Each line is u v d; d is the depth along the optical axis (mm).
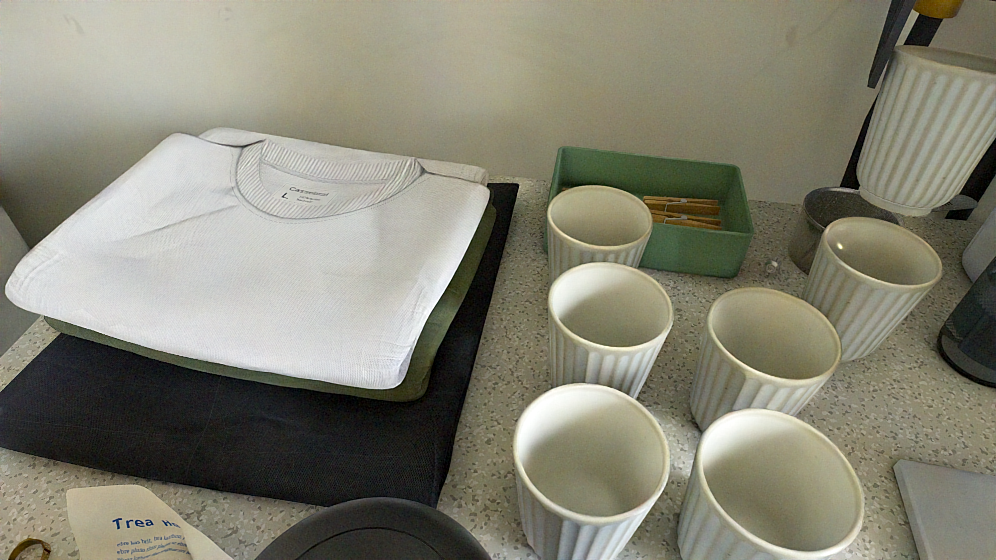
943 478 363
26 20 659
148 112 720
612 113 639
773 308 370
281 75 663
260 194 473
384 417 382
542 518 276
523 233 551
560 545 286
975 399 422
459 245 417
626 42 587
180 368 413
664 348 451
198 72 674
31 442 360
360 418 382
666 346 453
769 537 330
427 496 337
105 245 412
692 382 392
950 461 385
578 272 378
